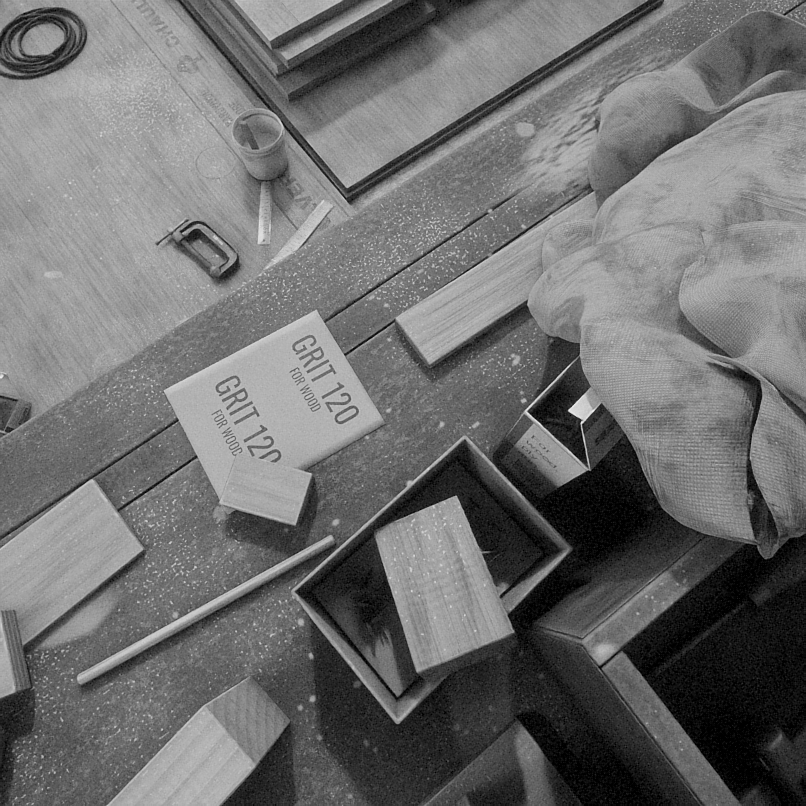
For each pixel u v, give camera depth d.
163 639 0.440
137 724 0.429
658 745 0.278
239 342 0.513
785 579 0.431
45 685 0.435
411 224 0.548
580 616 0.328
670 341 0.320
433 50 1.624
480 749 0.425
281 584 0.457
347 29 1.480
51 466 0.481
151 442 0.488
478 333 0.508
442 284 0.532
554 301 0.404
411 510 0.451
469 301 0.514
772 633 0.442
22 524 0.470
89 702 0.433
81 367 1.353
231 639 0.446
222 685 0.437
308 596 0.422
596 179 0.545
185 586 0.456
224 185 1.494
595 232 0.463
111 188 1.488
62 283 1.413
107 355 1.362
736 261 0.349
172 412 0.495
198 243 1.447
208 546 0.465
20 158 1.510
